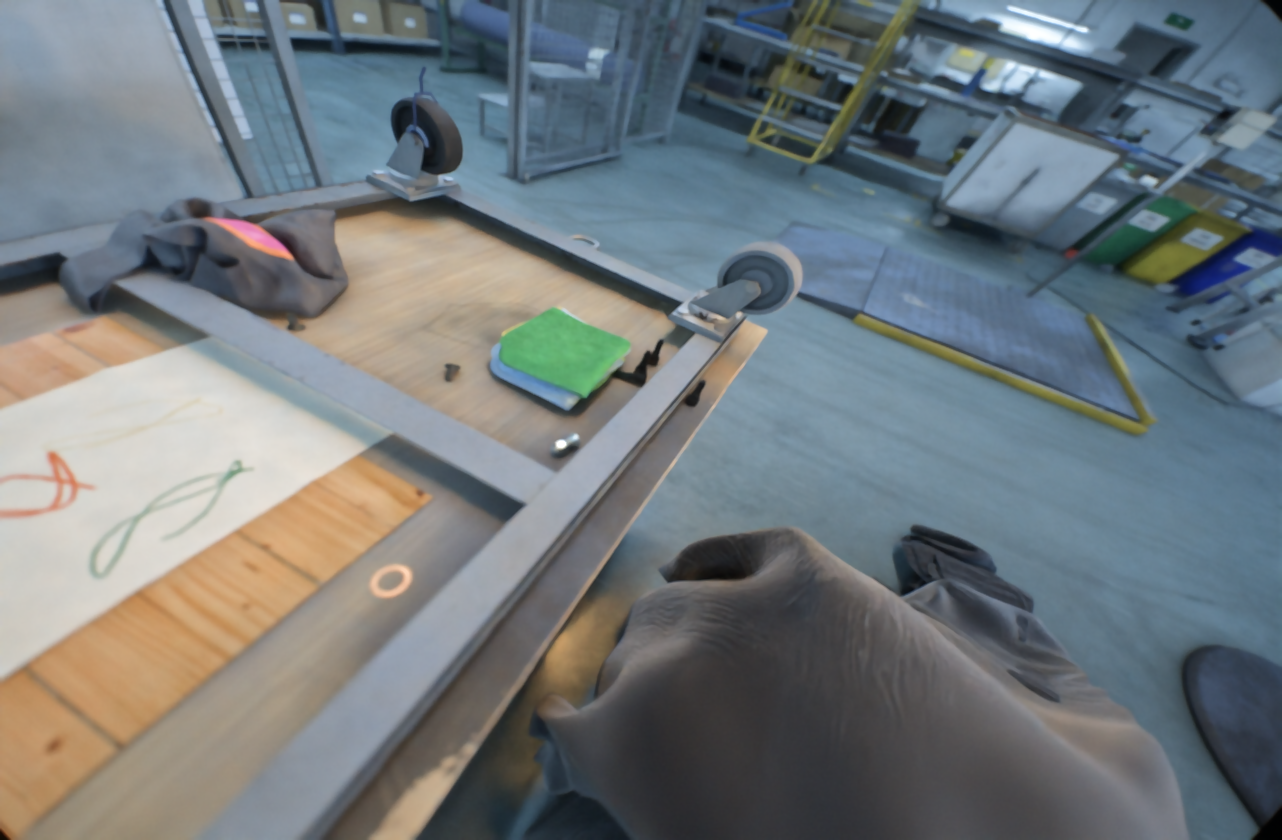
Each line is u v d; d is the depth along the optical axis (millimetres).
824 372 1734
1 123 985
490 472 355
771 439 1382
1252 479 1866
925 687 391
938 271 2718
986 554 1059
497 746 720
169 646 265
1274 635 1272
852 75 3494
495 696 282
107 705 243
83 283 409
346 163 2077
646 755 352
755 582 499
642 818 333
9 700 234
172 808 223
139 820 217
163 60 1145
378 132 2429
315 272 496
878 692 382
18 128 1012
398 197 725
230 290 425
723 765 346
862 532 1197
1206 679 1080
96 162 1153
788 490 1244
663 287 646
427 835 639
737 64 8568
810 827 318
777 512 1178
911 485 1375
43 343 389
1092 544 1369
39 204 1113
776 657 407
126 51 1083
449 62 3625
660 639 496
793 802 330
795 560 505
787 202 3293
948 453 1534
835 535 1168
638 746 358
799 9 6101
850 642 413
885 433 1536
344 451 376
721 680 396
